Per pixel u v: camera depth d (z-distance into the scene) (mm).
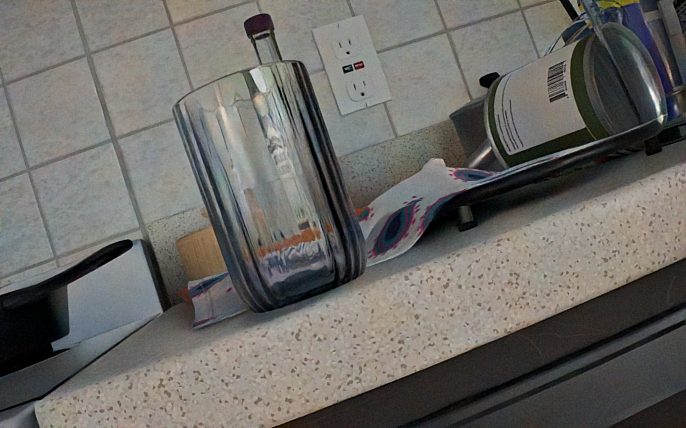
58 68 891
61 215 881
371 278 320
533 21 987
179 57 914
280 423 287
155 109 906
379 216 564
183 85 913
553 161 386
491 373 334
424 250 369
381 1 957
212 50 921
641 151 562
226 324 346
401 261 353
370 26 953
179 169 906
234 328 311
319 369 289
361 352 292
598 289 309
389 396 326
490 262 302
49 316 643
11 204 873
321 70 941
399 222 425
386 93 945
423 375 329
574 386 325
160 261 879
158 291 838
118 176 895
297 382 288
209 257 734
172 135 907
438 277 298
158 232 881
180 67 914
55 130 886
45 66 888
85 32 898
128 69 904
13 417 266
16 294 595
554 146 605
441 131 939
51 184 882
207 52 920
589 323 342
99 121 895
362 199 919
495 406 322
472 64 970
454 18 970
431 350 296
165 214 901
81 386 286
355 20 945
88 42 898
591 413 321
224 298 441
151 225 880
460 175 599
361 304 293
